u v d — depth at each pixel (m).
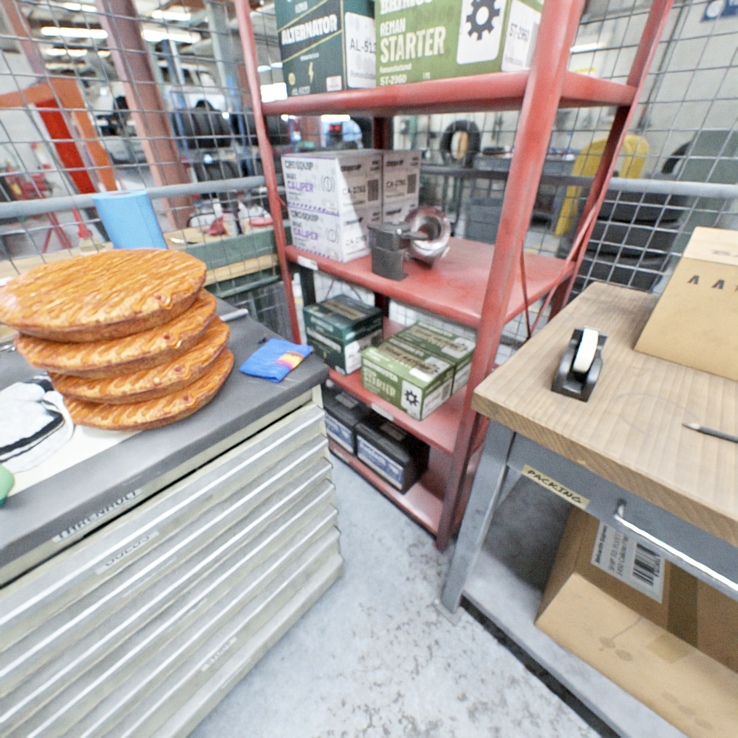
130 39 3.121
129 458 0.456
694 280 0.541
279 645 0.999
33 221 5.976
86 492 0.414
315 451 0.669
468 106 0.665
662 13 0.662
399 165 0.977
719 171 3.222
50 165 6.232
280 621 0.862
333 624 1.039
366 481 1.460
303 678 0.938
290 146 7.489
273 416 0.608
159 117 3.488
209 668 0.755
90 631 0.491
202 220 1.901
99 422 0.455
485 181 5.897
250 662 0.883
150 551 0.507
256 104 0.874
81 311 0.376
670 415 0.499
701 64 3.757
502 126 5.360
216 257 1.054
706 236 0.629
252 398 0.555
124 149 15.197
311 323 1.226
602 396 0.536
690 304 0.557
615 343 0.666
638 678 0.714
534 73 0.455
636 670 0.706
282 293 2.128
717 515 0.381
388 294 0.838
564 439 0.477
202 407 0.539
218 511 0.559
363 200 0.932
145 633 0.552
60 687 0.492
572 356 0.531
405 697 0.904
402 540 1.249
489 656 0.971
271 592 0.781
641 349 0.633
